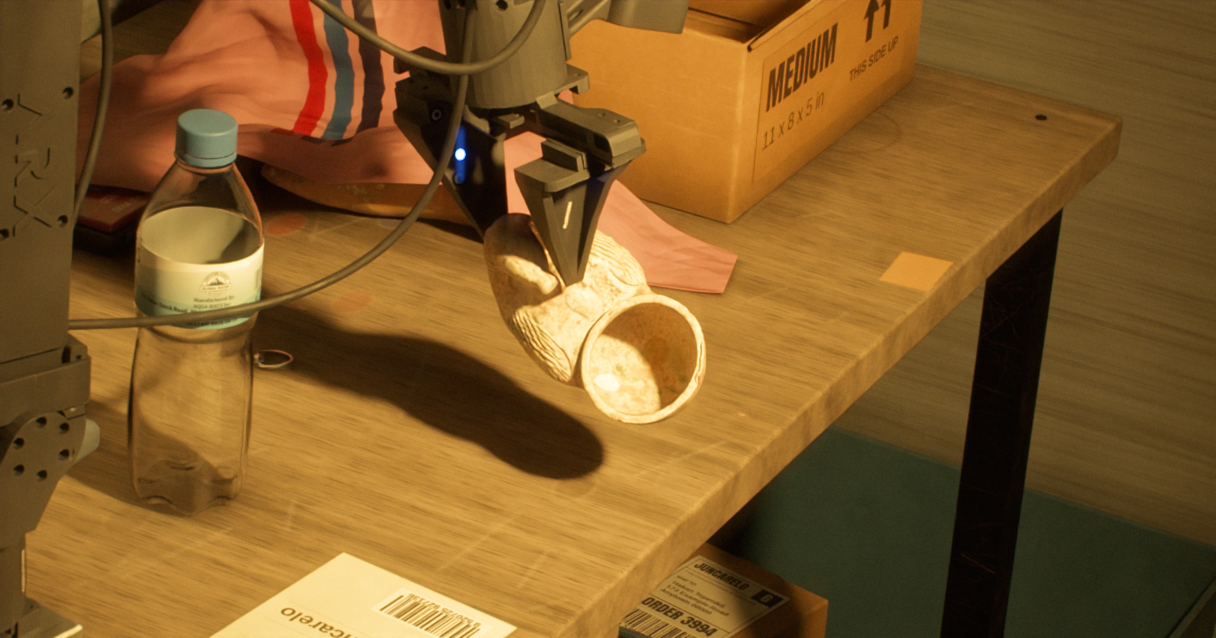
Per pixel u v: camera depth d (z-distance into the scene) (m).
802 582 3.183
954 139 2.195
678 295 1.976
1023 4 2.906
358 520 1.733
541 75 1.660
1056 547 3.042
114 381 1.844
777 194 2.106
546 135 1.669
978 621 2.385
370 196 2.019
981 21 2.931
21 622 1.587
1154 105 2.883
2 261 1.498
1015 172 2.157
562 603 1.676
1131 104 2.893
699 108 2.041
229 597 1.662
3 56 1.455
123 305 1.921
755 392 1.879
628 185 2.086
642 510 1.760
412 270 1.983
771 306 1.972
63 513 1.721
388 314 1.932
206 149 1.640
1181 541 2.981
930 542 3.102
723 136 2.040
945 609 2.395
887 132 2.198
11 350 1.520
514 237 1.699
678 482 1.787
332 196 2.022
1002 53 2.933
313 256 1.990
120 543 1.699
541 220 1.666
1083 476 3.054
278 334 1.903
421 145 1.721
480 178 1.737
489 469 1.786
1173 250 2.926
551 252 1.686
